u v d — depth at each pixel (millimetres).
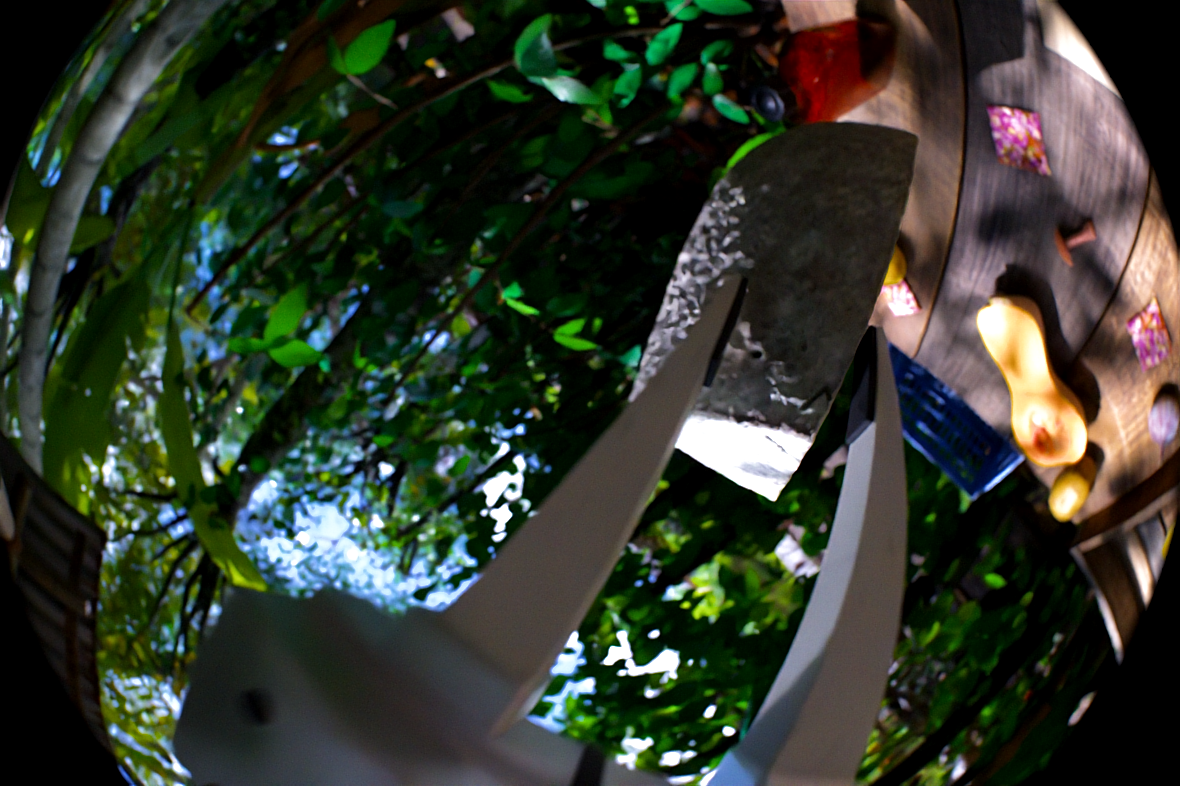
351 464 2850
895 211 81
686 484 1583
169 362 930
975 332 301
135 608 1130
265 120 815
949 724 449
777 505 1173
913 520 950
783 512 1145
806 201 102
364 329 965
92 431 528
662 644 1125
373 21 619
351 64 346
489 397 1787
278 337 453
